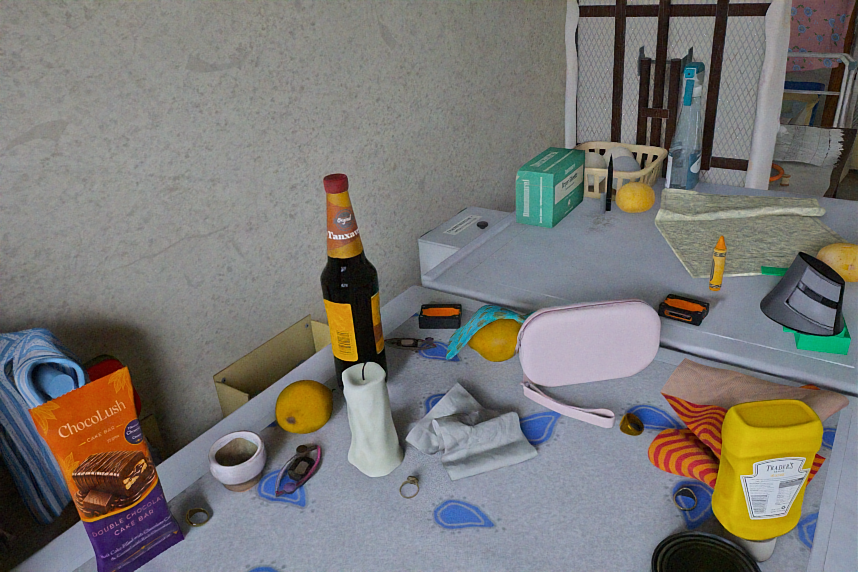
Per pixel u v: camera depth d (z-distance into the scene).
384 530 0.633
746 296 1.004
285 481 0.701
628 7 1.432
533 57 1.582
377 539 0.624
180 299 0.887
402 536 0.625
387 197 1.220
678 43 1.421
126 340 0.833
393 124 1.190
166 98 0.809
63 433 0.522
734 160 1.458
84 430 0.531
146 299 0.844
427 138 1.287
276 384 0.869
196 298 0.909
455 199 1.421
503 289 1.077
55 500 0.710
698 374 0.818
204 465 0.737
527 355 0.785
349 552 0.613
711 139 1.462
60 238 0.738
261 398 0.844
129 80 0.766
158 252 0.845
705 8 1.351
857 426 0.726
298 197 1.030
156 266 0.846
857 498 0.636
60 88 0.705
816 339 0.858
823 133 2.456
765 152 1.400
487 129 1.472
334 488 0.683
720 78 1.401
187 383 0.926
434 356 0.896
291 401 0.732
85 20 0.711
